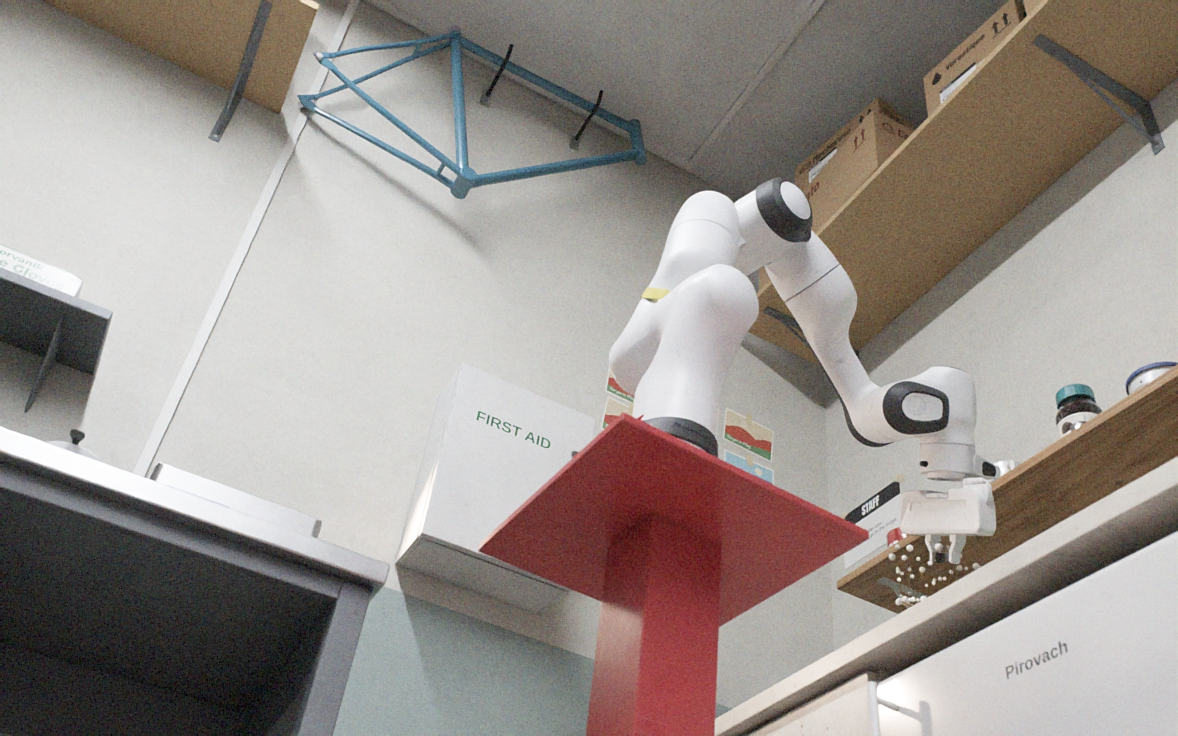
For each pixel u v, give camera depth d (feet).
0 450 4.128
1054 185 8.094
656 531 4.066
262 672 5.417
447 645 6.793
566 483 4.027
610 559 4.261
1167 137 7.220
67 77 7.705
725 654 7.810
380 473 7.218
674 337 4.677
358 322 7.794
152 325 6.988
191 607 4.953
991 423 7.688
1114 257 7.225
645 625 3.814
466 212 8.930
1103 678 3.652
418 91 9.436
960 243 8.631
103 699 5.538
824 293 5.826
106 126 7.643
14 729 5.285
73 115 7.558
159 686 5.686
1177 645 3.451
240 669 5.417
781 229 5.522
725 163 10.632
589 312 9.008
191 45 8.093
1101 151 7.764
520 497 7.074
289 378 7.268
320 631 4.710
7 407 6.267
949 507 5.886
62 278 6.304
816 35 9.489
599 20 9.605
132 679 5.652
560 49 9.869
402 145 8.983
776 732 5.212
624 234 9.766
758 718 5.333
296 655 5.051
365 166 8.650
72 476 4.208
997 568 4.196
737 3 9.341
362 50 8.544
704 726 3.732
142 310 7.011
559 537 4.318
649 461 3.865
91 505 4.253
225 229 7.664
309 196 8.201
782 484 9.034
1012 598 4.241
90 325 6.236
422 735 6.413
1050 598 3.995
